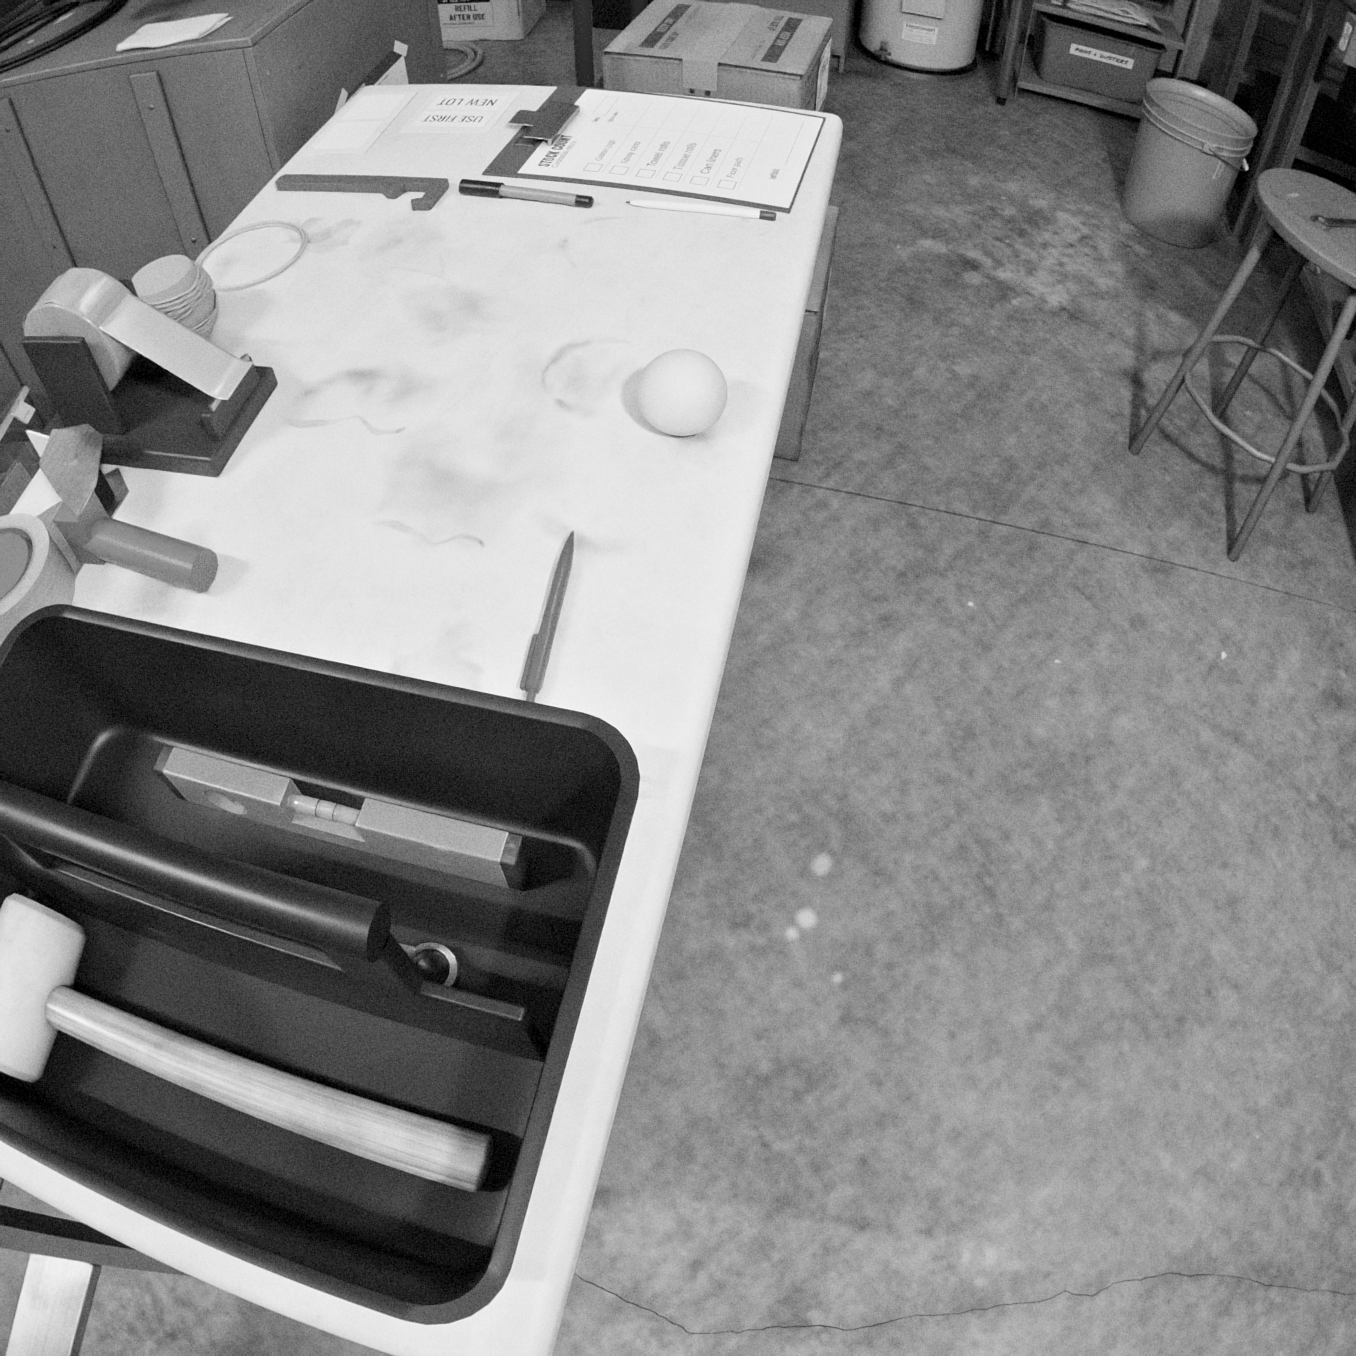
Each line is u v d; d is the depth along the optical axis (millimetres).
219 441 723
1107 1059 1189
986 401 1820
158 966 528
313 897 362
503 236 890
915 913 1308
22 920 479
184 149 1068
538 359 792
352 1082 498
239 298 858
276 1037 510
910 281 2019
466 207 922
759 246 876
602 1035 518
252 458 742
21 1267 1015
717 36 1233
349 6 1092
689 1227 1100
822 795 1402
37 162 1099
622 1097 1187
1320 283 1803
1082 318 1974
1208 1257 1031
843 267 2041
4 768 523
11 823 378
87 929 538
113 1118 479
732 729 1457
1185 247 2165
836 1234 1090
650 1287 1060
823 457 1736
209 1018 514
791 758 1432
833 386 1834
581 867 565
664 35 1238
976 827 1371
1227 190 2011
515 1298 443
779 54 1200
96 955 530
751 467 727
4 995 458
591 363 788
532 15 2776
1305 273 1823
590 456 733
